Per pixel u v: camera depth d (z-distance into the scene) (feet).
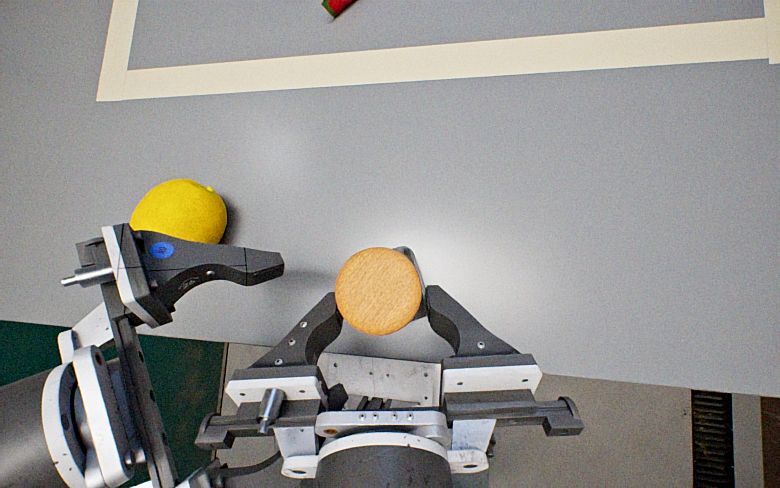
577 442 3.044
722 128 0.805
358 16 1.016
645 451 2.943
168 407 2.929
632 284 0.802
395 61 0.977
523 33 0.919
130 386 0.409
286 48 1.049
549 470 3.058
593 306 0.811
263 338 0.953
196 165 1.059
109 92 1.154
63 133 1.172
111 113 1.144
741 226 0.775
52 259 1.118
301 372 0.433
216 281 1.000
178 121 1.090
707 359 0.758
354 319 0.571
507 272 0.856
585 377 0.797
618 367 0.787
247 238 0.998
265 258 0.561
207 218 0.852
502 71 0.917
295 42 1.045
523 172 0.877
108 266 0.419
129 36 1.167
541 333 0.825
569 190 0.851
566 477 3.028
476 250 0.876
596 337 0.803
